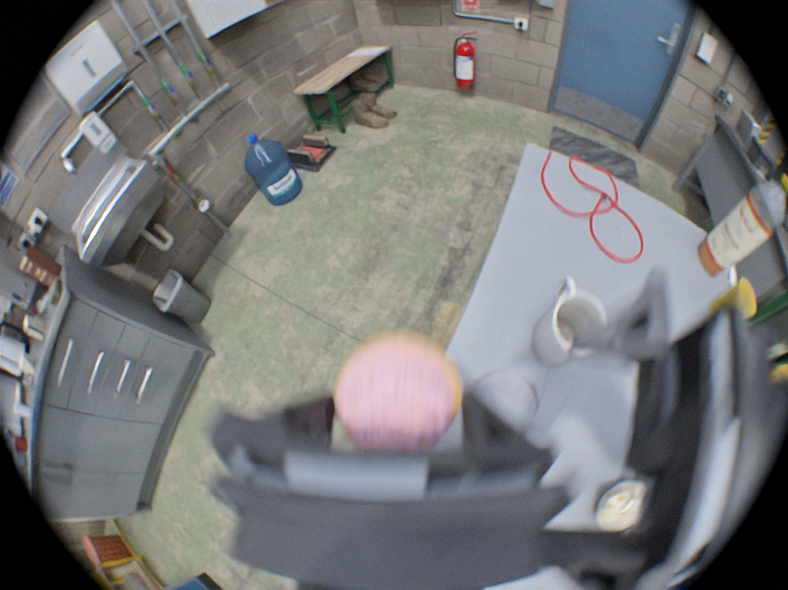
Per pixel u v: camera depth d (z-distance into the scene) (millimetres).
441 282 1235
